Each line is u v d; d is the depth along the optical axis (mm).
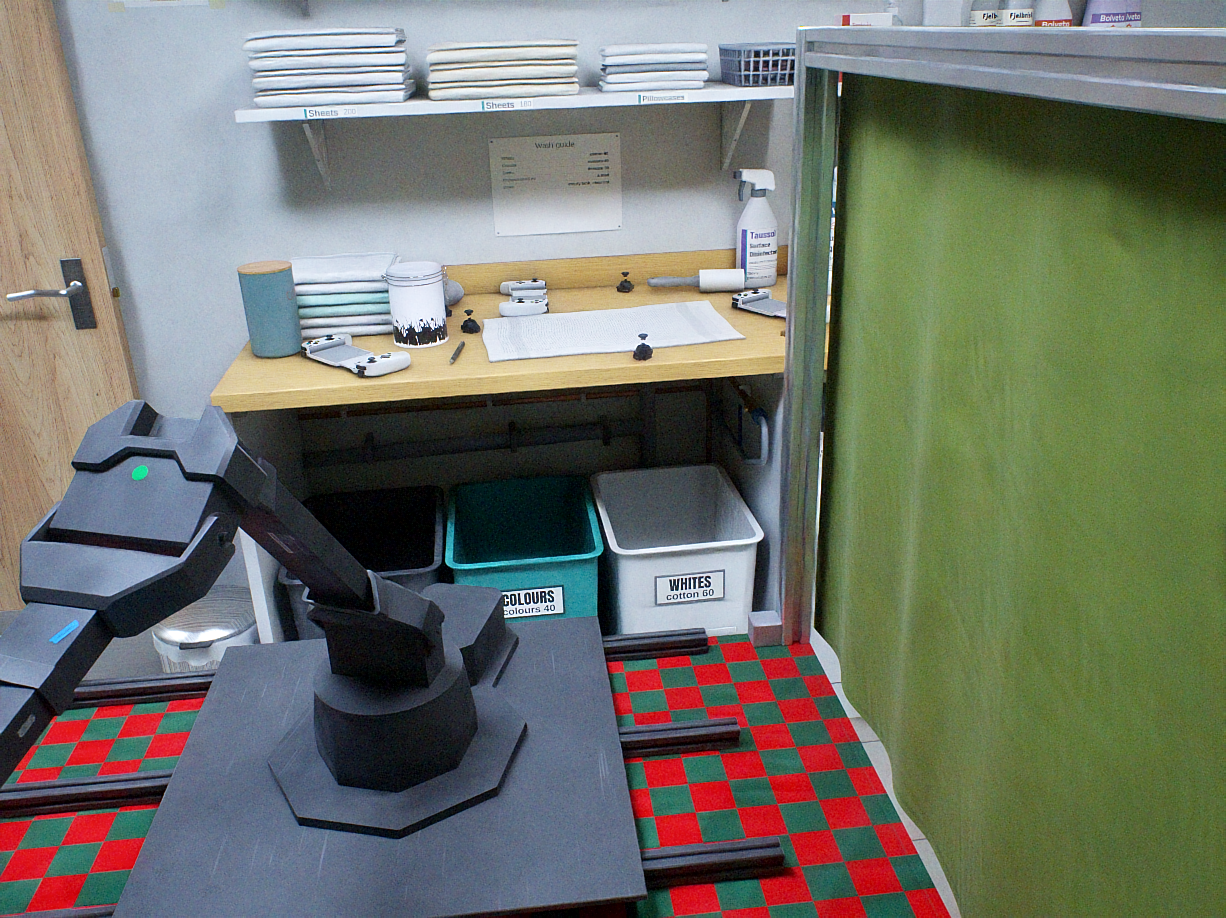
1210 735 461
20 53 1979
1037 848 623
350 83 2011
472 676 957
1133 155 479
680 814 847
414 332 2036
